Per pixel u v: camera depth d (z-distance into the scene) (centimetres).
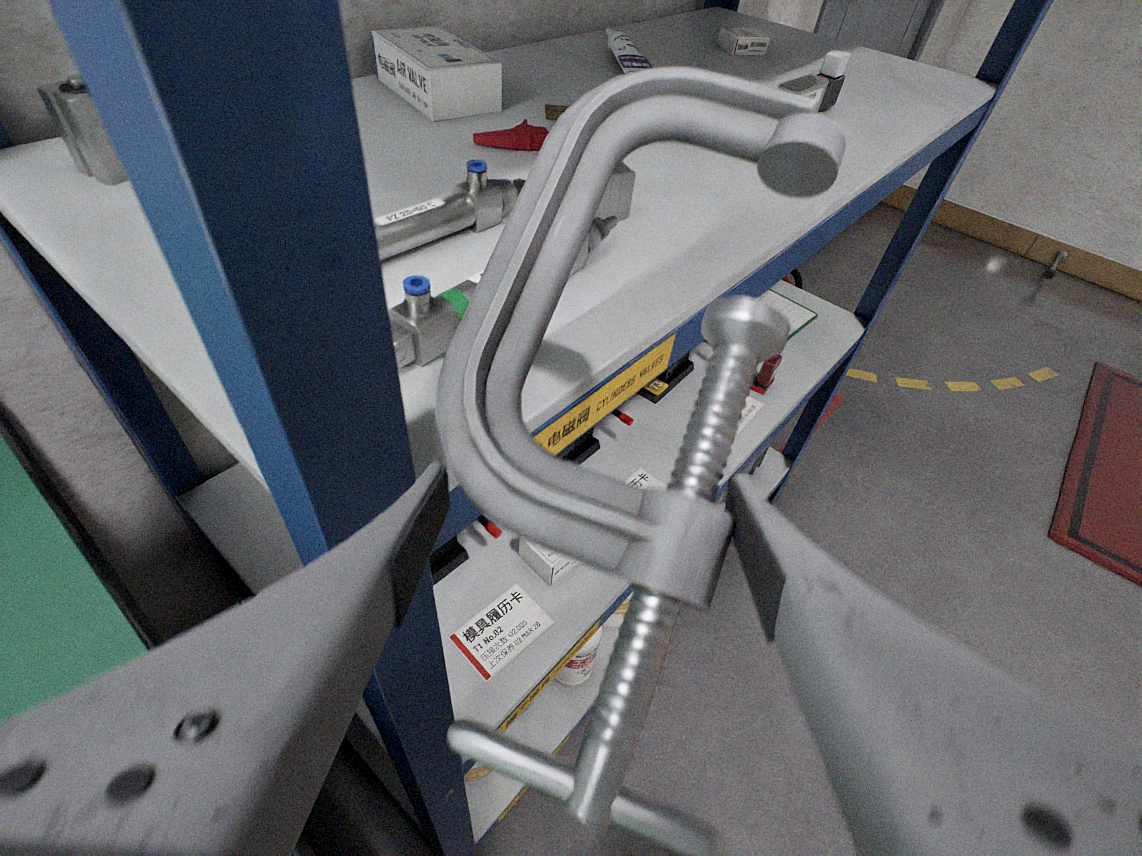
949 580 129.1
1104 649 120.9
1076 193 218.7
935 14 185.3
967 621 122.6
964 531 138.8
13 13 40.5
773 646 115.0
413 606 28.4
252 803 6.7
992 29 211.3
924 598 125.4
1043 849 6.2
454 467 14.5
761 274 43.1
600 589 64.5
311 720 8.0
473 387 14.3
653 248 40.3
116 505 65.4
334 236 14.7
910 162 60.6
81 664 24.5
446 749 45.0
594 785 12.2
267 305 14.3
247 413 18.5
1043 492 149.8
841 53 60.7
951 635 120.0
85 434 58.9
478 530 68.3
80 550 28.0
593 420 33.8
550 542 13.8
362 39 59.0
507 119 54.0
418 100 52.6
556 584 64.5
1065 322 207.0
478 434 13.9
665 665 110.5
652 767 98.5
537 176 16.5
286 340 15.2
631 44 68.0
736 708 106.3
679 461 14.3
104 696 7.7
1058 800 6.7
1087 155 211.6
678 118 16.9
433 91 50.4
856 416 163.3
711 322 15.0
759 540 12.1
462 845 71.0
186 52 10.5
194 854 6.1
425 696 35.9
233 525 65.9
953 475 151.1
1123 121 201.5
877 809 7.2
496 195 38.7
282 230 13.6
